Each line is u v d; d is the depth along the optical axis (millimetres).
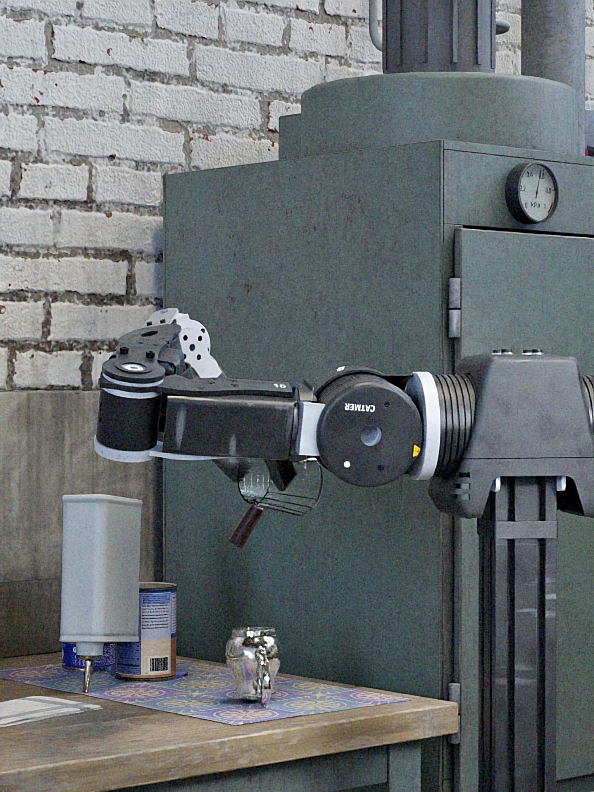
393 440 1843
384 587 2427
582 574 2501
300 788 2138
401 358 2402
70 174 2707
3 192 2636
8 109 2640
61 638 2296
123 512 2343
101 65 2740
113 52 2753
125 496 2768
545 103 2594
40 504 2675
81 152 2719
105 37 2744
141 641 2392
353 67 3052
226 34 2886
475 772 2375
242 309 2628
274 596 2582
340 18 3034
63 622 2297
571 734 2490
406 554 2398
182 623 2728
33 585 2639
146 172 2792
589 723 2512
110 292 2752
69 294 2707
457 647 2359
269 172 2585
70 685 2368
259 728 2079
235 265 2638
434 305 2360
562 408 1861
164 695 2293
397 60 2680
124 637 2336
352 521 2469
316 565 2520
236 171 2636
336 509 2491
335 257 2490
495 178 2415
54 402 2688
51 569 2687
